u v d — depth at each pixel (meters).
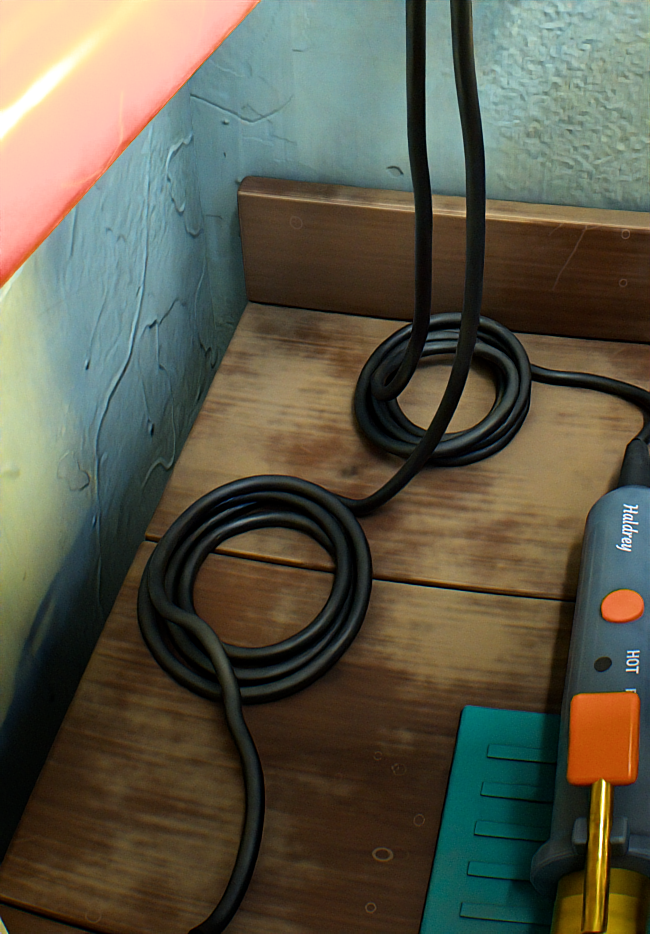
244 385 0.464
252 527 0.393
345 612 0.357
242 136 0.491
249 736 0.302
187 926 0.255
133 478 0.442
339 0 0.454
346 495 0.411
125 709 0.323
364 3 0.453
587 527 0.369
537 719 0.320
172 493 0.409
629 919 0.227
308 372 0.472
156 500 0.470
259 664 0.342
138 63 0.142
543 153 0.470
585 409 0.452
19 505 0.340
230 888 0.264
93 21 0.136
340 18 0.458
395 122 0.475
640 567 0.336
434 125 0.472
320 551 0.387
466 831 0.284
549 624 0.358
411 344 0.402
